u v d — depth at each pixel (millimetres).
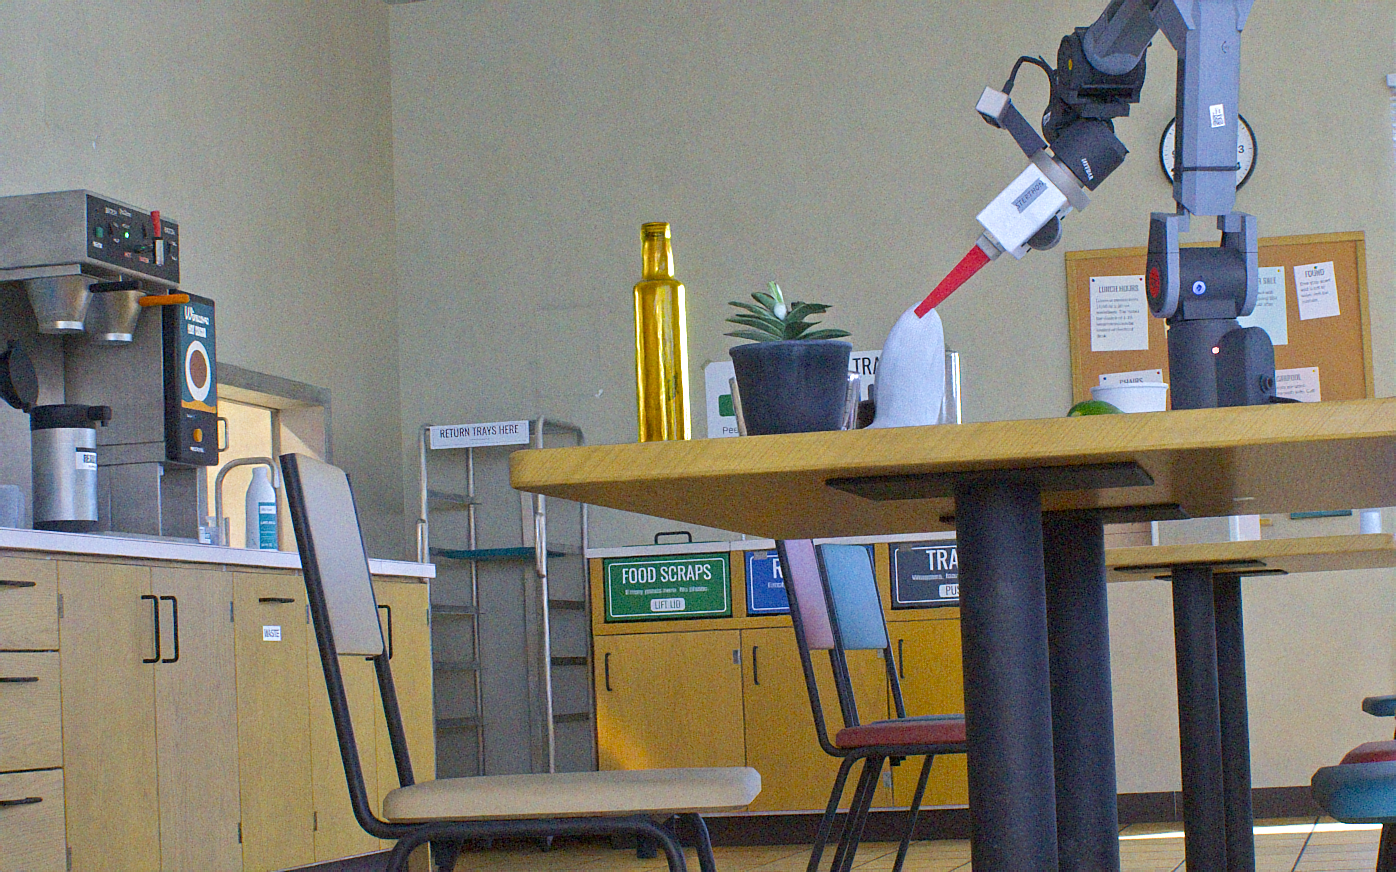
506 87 10186
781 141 9938
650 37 10076
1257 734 9414
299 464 3171
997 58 9783
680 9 10058
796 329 2486
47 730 5774
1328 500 3155
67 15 7729
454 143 10216
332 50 9724
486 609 10062
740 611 9236
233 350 8735
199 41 8611
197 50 8593
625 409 9997
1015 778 2463
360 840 7466
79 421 6559
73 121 7733
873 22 9893
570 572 10001
